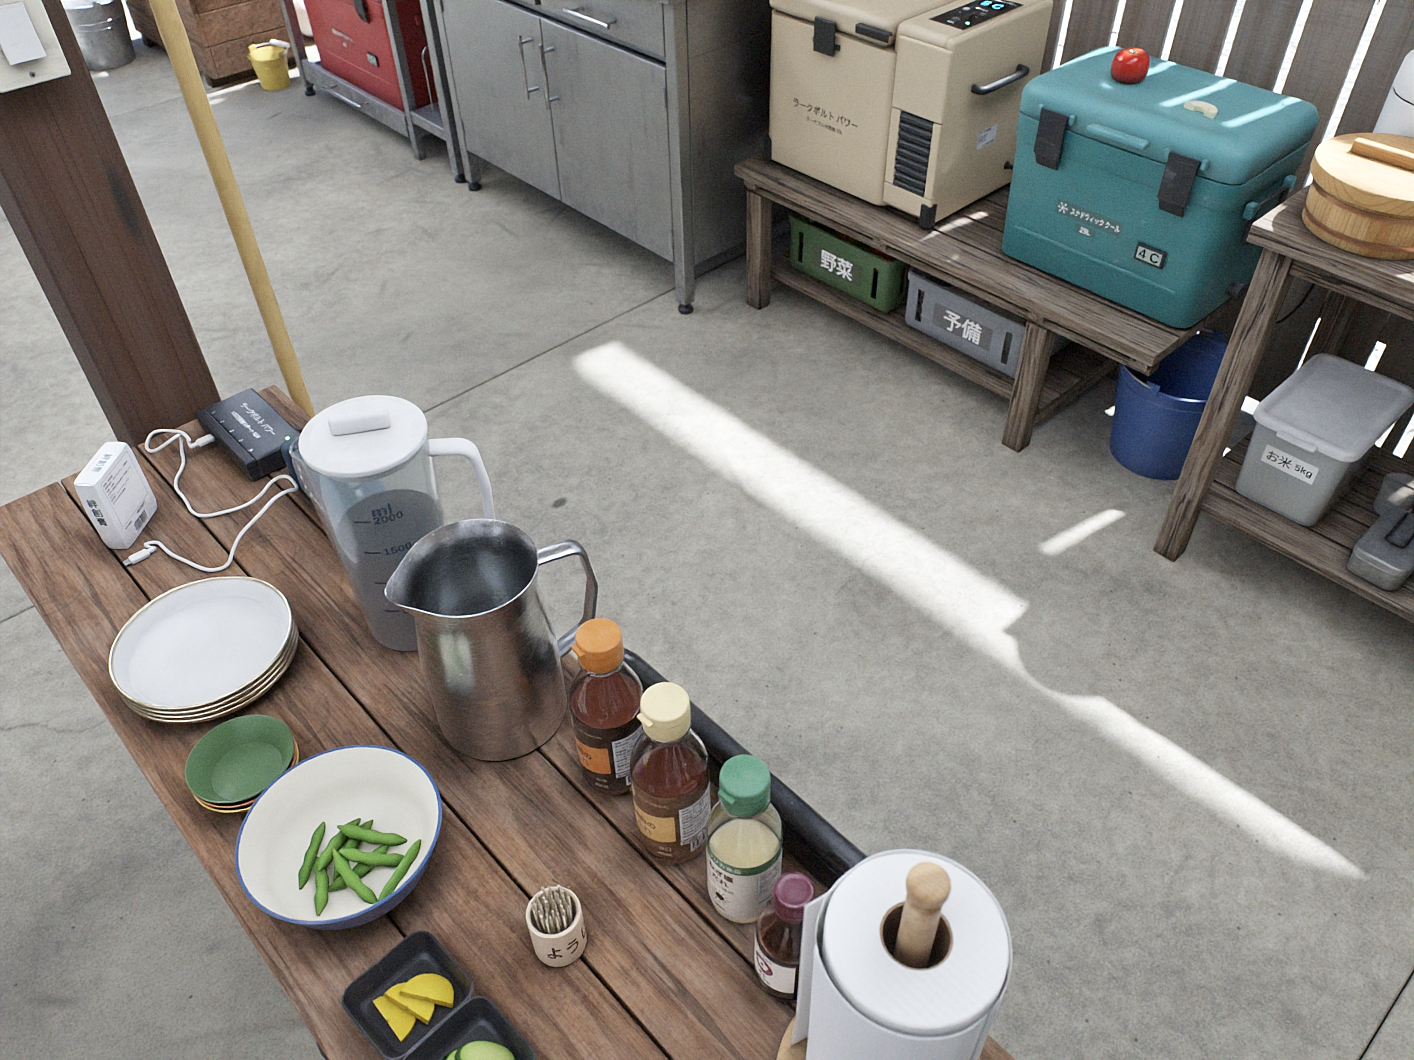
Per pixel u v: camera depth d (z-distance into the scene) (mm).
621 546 2306
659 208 2807
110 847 1803
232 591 1114
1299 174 2263
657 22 2473
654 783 868
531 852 922
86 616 1127
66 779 1902
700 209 2786
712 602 2185
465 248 3242
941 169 2367
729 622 2145
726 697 2011
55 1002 1617
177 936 1689
